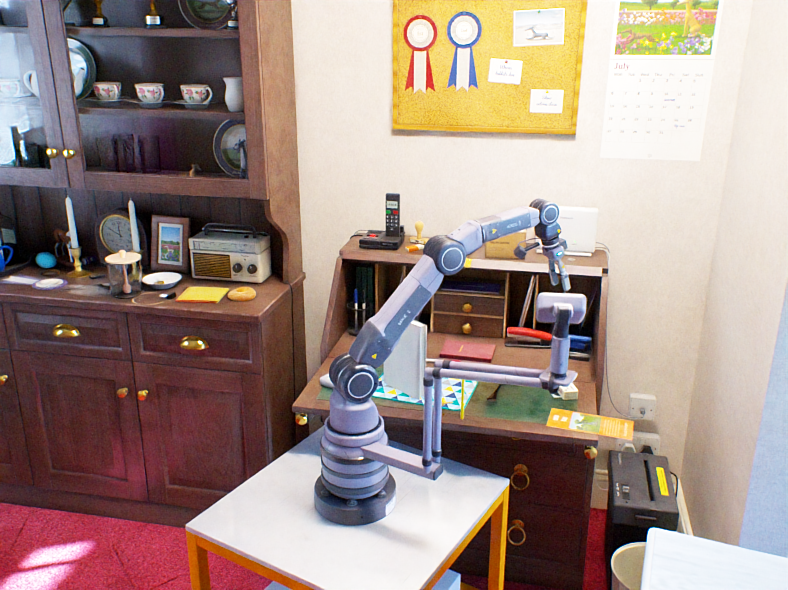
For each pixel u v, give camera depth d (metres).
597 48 2.344
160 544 2.658
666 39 2.291
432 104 2.497
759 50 2.091
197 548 1.819
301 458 2.086
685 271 2.510
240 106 2.378
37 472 2.798
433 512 1.860
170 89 2.637
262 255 2.615
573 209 2.378
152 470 2.681
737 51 2.267
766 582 1.391
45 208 2.902
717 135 2.354
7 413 2.735
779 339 1.724
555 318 1.488
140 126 2.707
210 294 2.507
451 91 2.470
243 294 2.467
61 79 2.403
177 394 2.555
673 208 2.452
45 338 2.599
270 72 2.336
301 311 2.794
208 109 2.444
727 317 2.203
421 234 2.663
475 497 1.919
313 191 2.696
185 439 2.607
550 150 2.474
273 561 1.693
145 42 2.600
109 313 2.502
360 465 1.782
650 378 2.657
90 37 2.637
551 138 2.461
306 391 2.138
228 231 2.769
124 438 2.661
